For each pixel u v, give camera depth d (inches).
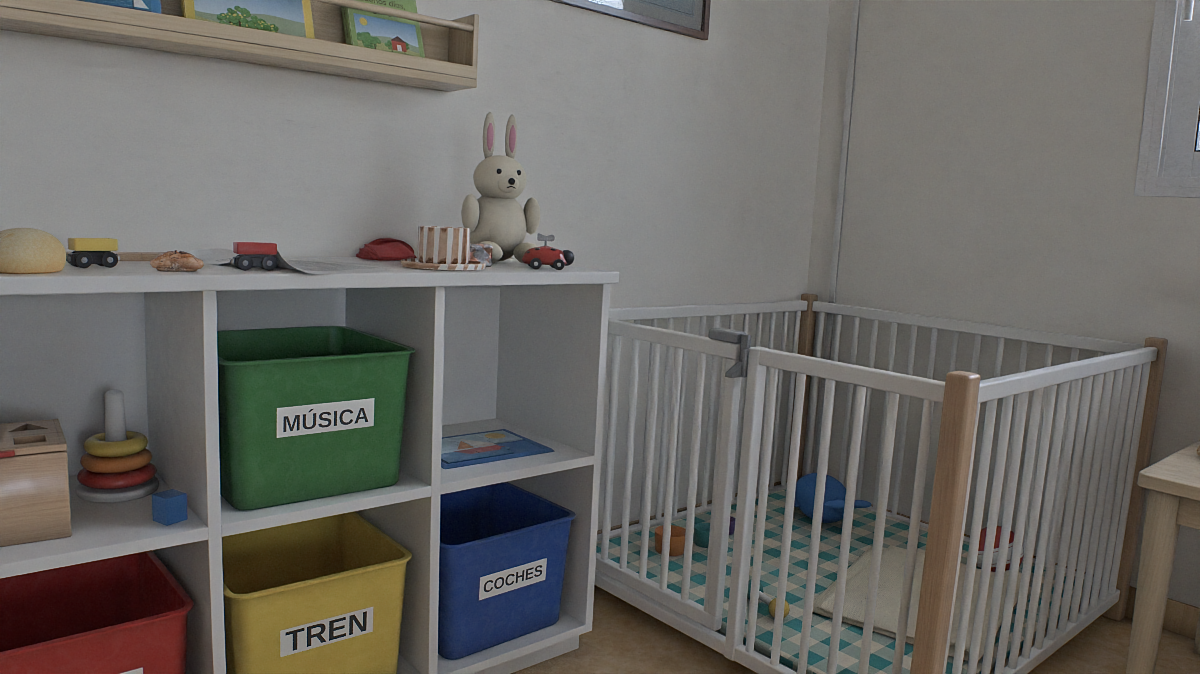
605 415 84.78
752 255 96.28
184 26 50.86
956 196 88.93
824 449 56.56
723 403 62.92
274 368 48.22
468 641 60.49
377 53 59.30
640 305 85.79
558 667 65.05
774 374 59.45
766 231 97.33
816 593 72.95
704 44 86.48
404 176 66.75
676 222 87.48
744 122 92.20
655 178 84.64
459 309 70.62
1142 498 75.41
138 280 41.44
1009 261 85.09
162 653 46.29
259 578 61.23
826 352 101.90
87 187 52.39
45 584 52.04
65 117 51.02
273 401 48.56
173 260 44.22
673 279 88.39
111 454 48.93
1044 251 82.40
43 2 45.86
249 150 58.66
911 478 94.76
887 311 93.76
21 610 51.22
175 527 45.88
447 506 71.41
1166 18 72.81
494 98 71.11
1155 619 55.90
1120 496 72.69
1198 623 70.83
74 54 50.82
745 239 95.08
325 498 51.93
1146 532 55.95
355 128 63.51
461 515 72.46
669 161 85.58
